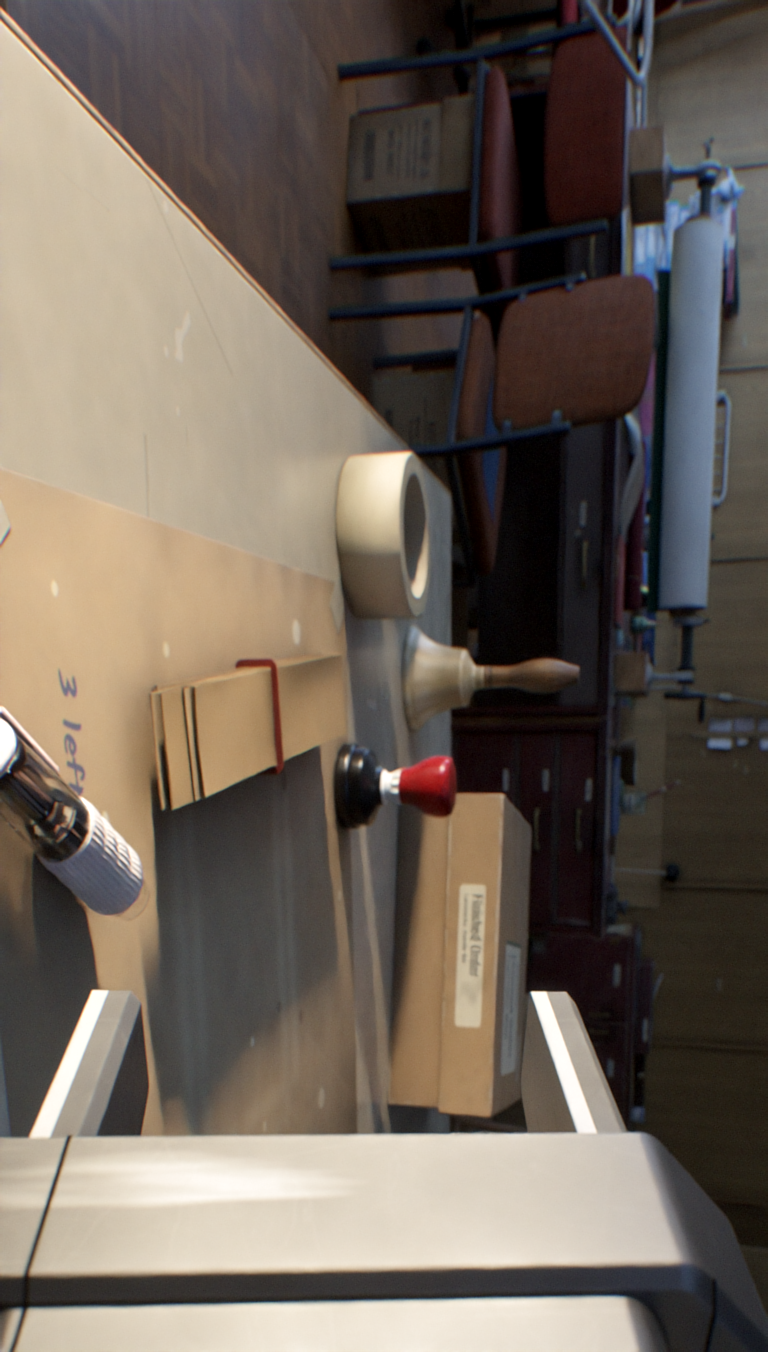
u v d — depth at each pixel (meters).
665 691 6.060
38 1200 0.131
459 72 3.848
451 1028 0.971
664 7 3.885
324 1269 0.125
